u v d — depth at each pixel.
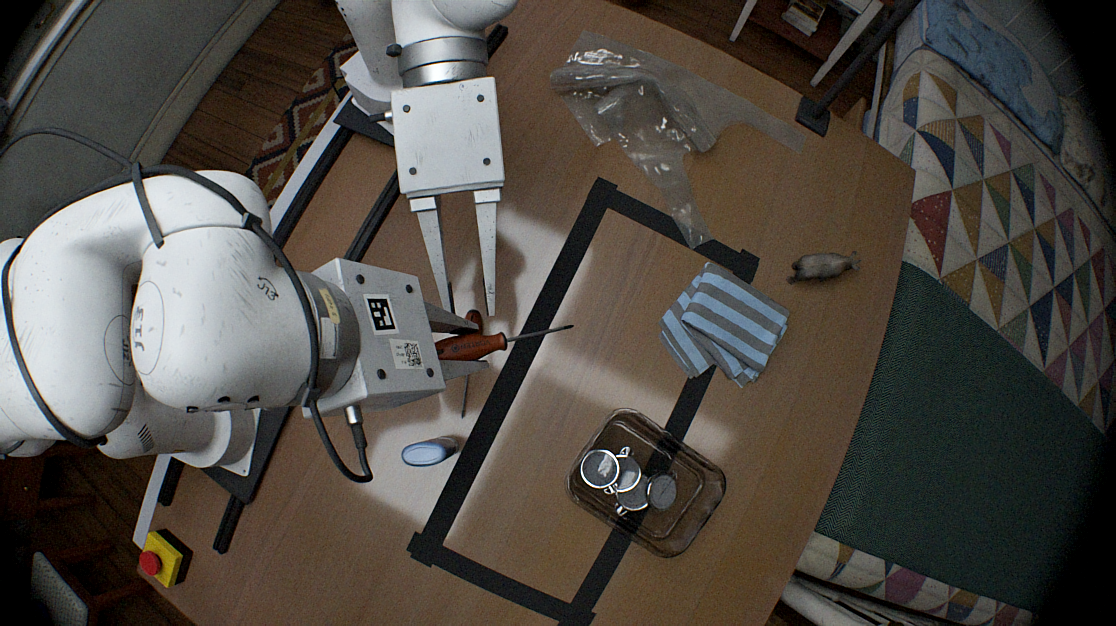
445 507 0.677
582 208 0.761
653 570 0.665
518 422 0.702
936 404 0.876
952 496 0.837
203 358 0.188
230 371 0.200
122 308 0.212
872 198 0.782
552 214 0.758
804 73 1.743
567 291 0.737
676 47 0.825
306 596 0.642
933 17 1.082
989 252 0.954
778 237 0.762
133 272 0.229
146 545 0.591
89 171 1.283
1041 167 1.016
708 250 0.754
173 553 0.597
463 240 0.748
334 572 0.652
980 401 0.878
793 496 0.687
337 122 0.754
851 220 0.772
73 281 0.180
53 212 0.193
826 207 0.775
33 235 0.174
